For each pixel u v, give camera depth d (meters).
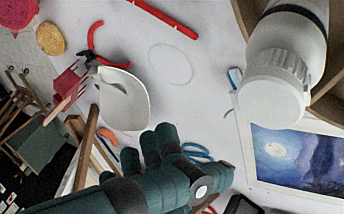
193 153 0.483
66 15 0.401
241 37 0.266
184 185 0.103
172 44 0.327
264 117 0.111
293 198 0.425
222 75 0.319
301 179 0.374
